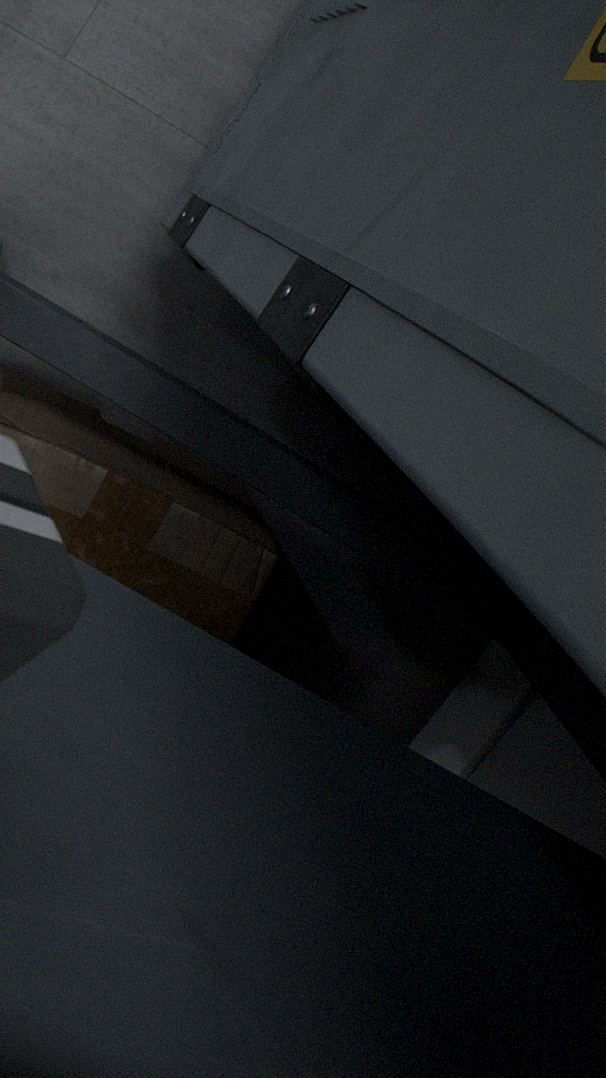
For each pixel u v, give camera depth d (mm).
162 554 776
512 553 194
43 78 841
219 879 299
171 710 383
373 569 955
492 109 310
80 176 864
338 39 561
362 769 433
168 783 334
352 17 557
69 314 754
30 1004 216
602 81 248
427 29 416
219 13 821
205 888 291
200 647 454
